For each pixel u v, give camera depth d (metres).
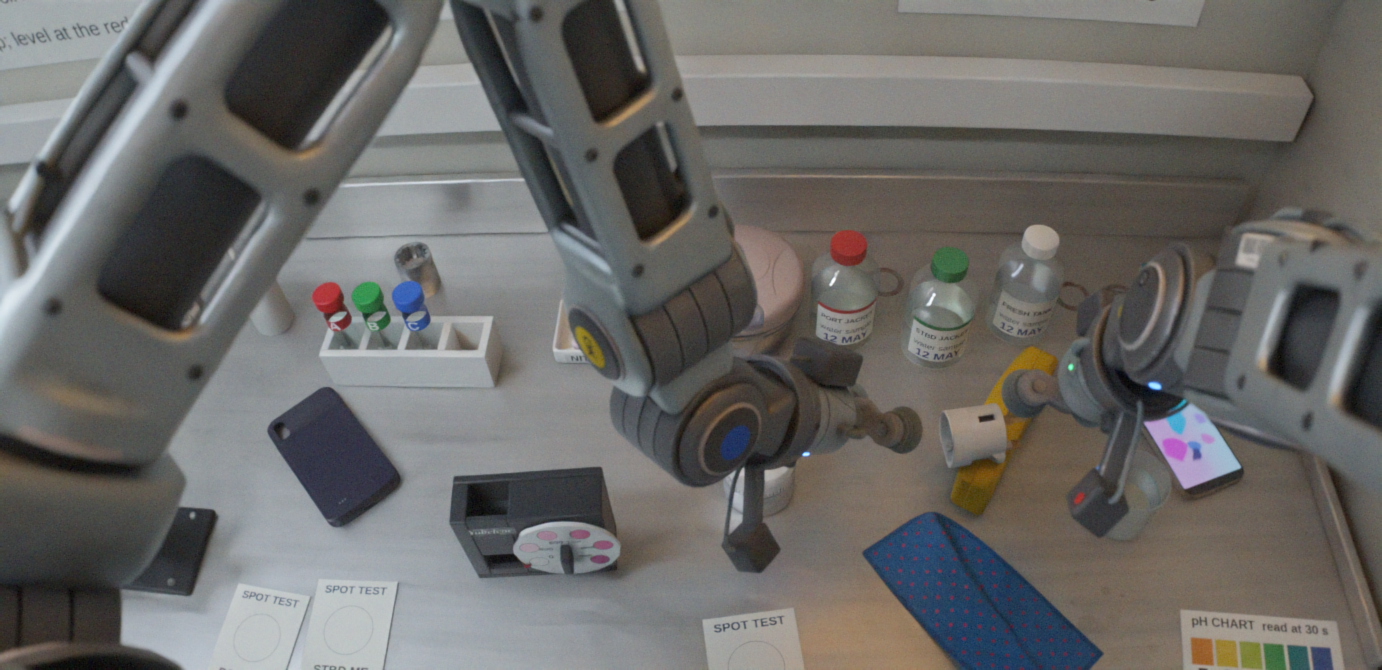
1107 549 0.782
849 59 0.864
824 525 0.816
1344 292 0.244
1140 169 0.954
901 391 0.898
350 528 0.835
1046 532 0.797
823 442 0.596
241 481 0.870
